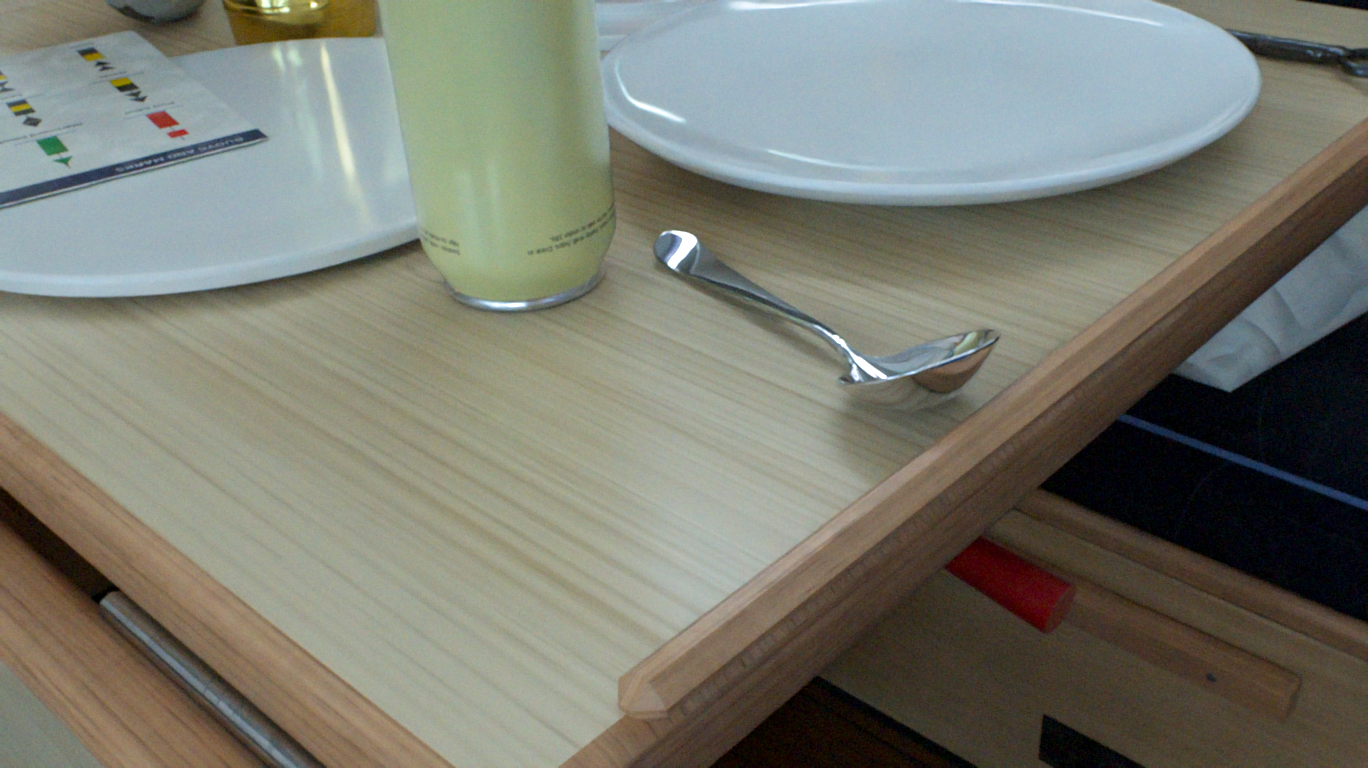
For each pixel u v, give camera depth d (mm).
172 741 326
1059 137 528
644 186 529
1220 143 535
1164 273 422
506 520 346
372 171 525
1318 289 914
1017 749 1107
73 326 452
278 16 685
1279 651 887
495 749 279
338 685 298
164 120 582
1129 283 439
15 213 507
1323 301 914
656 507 348
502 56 393
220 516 354
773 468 360
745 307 438
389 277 471
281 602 323
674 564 328
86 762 346
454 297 452
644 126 536
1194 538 919
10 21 788
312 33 693
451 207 421
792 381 397
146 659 353
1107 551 954
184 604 332
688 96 582
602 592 320
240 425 393
